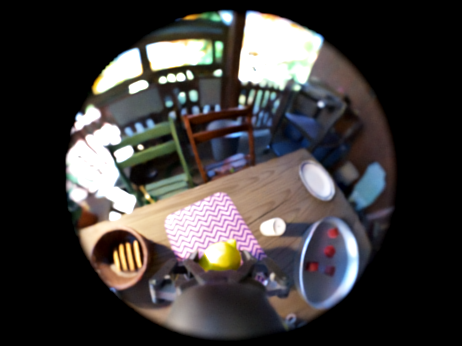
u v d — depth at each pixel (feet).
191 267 0.269
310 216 0.918
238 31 1.255
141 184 3.024
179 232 0.749
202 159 4.370
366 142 2.676
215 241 0.747
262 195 1.027
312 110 3.631
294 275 0.577
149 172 3.631
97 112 1.208
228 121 3.571
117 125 1.897
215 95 2.876
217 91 2.782
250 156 2.412
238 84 2.793
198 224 0.810
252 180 1.119
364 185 2.118
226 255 0.435
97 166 2.165
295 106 4.351
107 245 0.453
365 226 2.852
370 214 2.902
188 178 1.887
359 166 3.375
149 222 0.750
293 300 0.447
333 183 1.221
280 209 0.953
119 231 0.510
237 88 2.914
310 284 0.511
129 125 2.164
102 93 1.110
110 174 2.204
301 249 0.662
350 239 0.663
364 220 3.063
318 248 0.710
